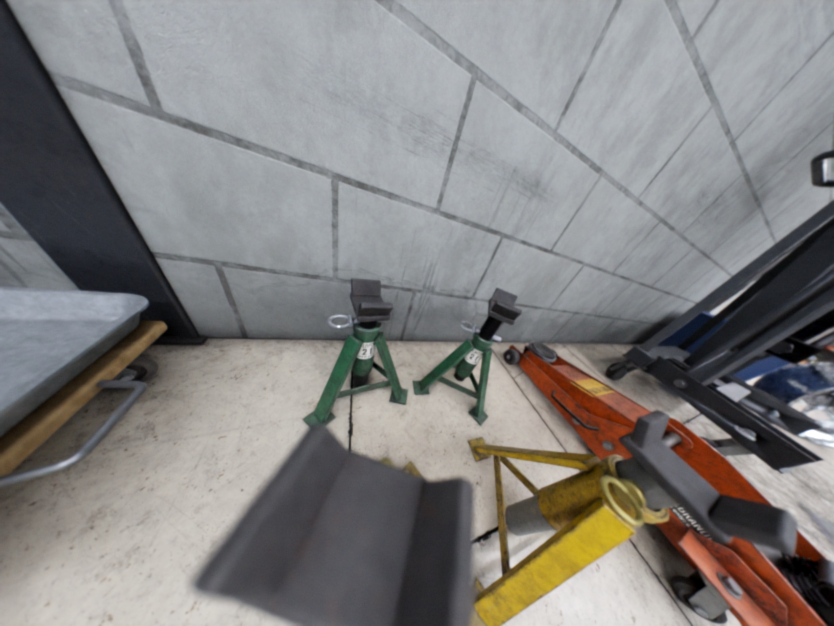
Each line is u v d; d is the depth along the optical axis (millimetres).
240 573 63
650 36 363
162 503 269
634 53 372
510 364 779
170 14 223
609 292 926
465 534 84
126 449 298
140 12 217
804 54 472
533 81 354
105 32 218
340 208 391
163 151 282
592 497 233
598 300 944
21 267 313
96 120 251
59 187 270
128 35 223
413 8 268
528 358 781
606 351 1260
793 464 529
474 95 343
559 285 773
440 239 497
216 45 243
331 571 82
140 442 308
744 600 308
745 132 567
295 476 82
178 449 315
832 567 318
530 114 385
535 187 484
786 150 666
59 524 235
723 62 429
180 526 259
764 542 137
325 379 493
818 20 432
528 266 653
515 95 359
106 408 327
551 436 572
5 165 247
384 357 407
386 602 80
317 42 262
